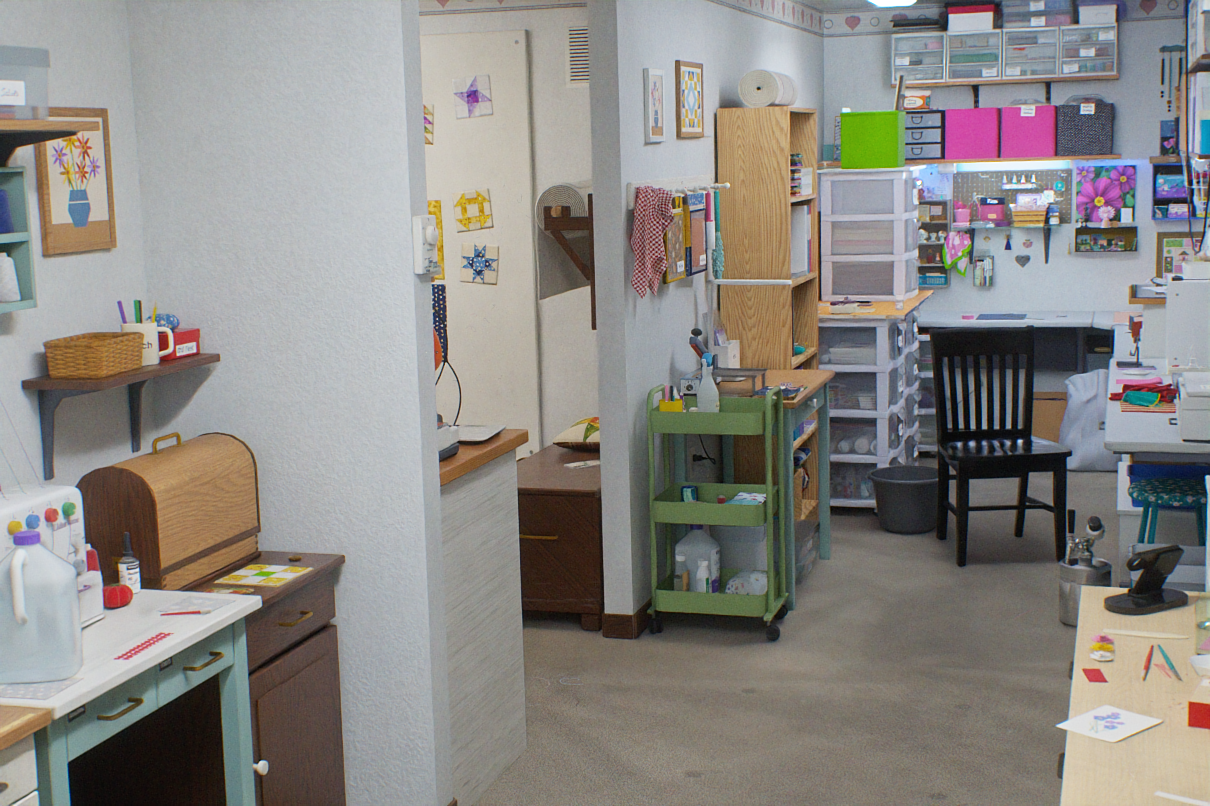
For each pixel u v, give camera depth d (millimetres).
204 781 3592
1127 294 8751
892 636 5612
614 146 5432
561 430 6920
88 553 3478
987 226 8731
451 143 6849
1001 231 8894
